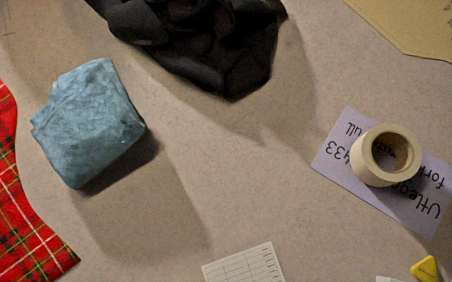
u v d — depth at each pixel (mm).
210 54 598
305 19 646
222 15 580
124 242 538
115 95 525
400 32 640
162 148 578
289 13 649
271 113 597
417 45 633
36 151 574
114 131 521
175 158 574
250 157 576
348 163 574
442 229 550
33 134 542
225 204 555
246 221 549
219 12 582
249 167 572
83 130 519
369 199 559
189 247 537
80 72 551
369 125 592
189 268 530
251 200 558
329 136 586
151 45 585
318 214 553
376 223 551
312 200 559
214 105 599
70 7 646
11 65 613
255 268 529
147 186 561
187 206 554
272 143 583
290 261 534
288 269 531
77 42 627
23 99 597
